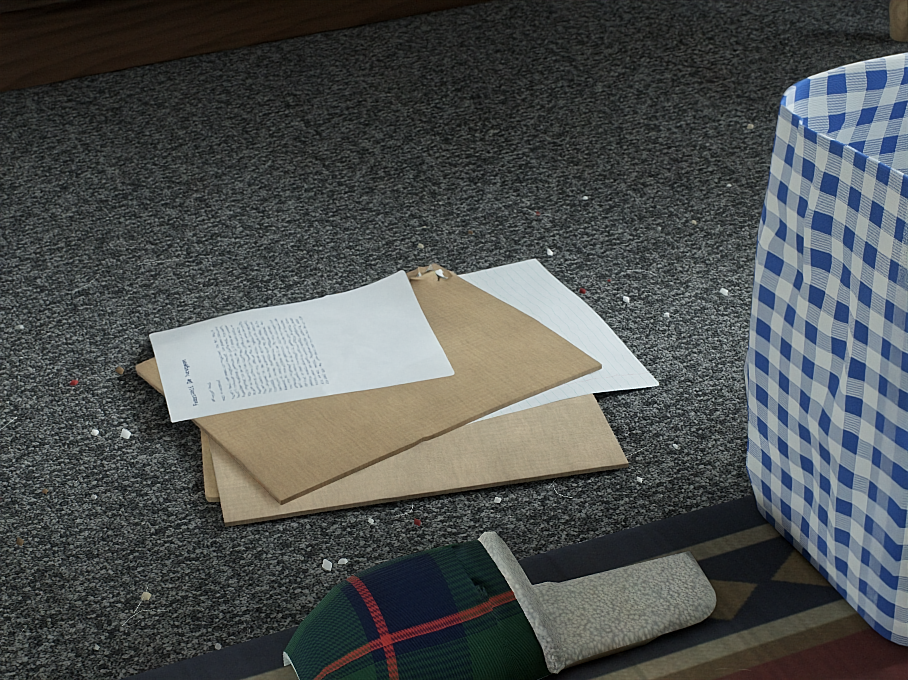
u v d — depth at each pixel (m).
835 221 0.989
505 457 1.227
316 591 1.119
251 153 1.671
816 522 1.093
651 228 1.531
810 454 1.078
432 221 1.548
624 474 1.222
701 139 1.684
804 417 1.064
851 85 1.045
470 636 0.994
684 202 1.572
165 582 1.129
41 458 1.248
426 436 1.240
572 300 1.415
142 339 1.384
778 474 1.122
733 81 1.801
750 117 1.725
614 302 1.423
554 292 1.431
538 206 1.569
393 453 1.228
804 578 1.115
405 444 1.233
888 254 0.949
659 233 1.523
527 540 1.161
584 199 1.580
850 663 1.048
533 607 1.003
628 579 1.094
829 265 1.007
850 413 1.015
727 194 1.584
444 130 1.709
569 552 1.141
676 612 1.070
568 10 1.977
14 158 1.669
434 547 1.156
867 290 0.972
